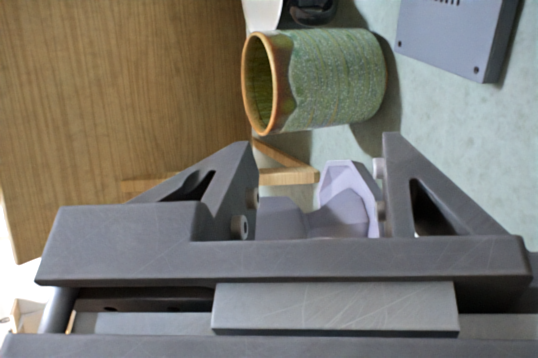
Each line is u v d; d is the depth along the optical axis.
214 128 0.564
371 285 0.079
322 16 0.341
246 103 0.364
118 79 0.449
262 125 0.352
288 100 0.307
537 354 0.067
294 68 0.304
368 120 0.375
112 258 0.088
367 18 0.356
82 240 0.091
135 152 0.477
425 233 0.129
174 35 0.495
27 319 3.369
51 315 0.088
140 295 0.094
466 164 0.283
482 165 0.272
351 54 0.319
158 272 0.084
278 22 0.365
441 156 0.303
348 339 0.072
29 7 0.374
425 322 0.074
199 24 0.520
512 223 0.258
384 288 0.078
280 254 0.082
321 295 0.079
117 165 0.462
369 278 0.078
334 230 0.389
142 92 0.473
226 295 0.082
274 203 0.371
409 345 0.070
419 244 0.079
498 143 0.259
